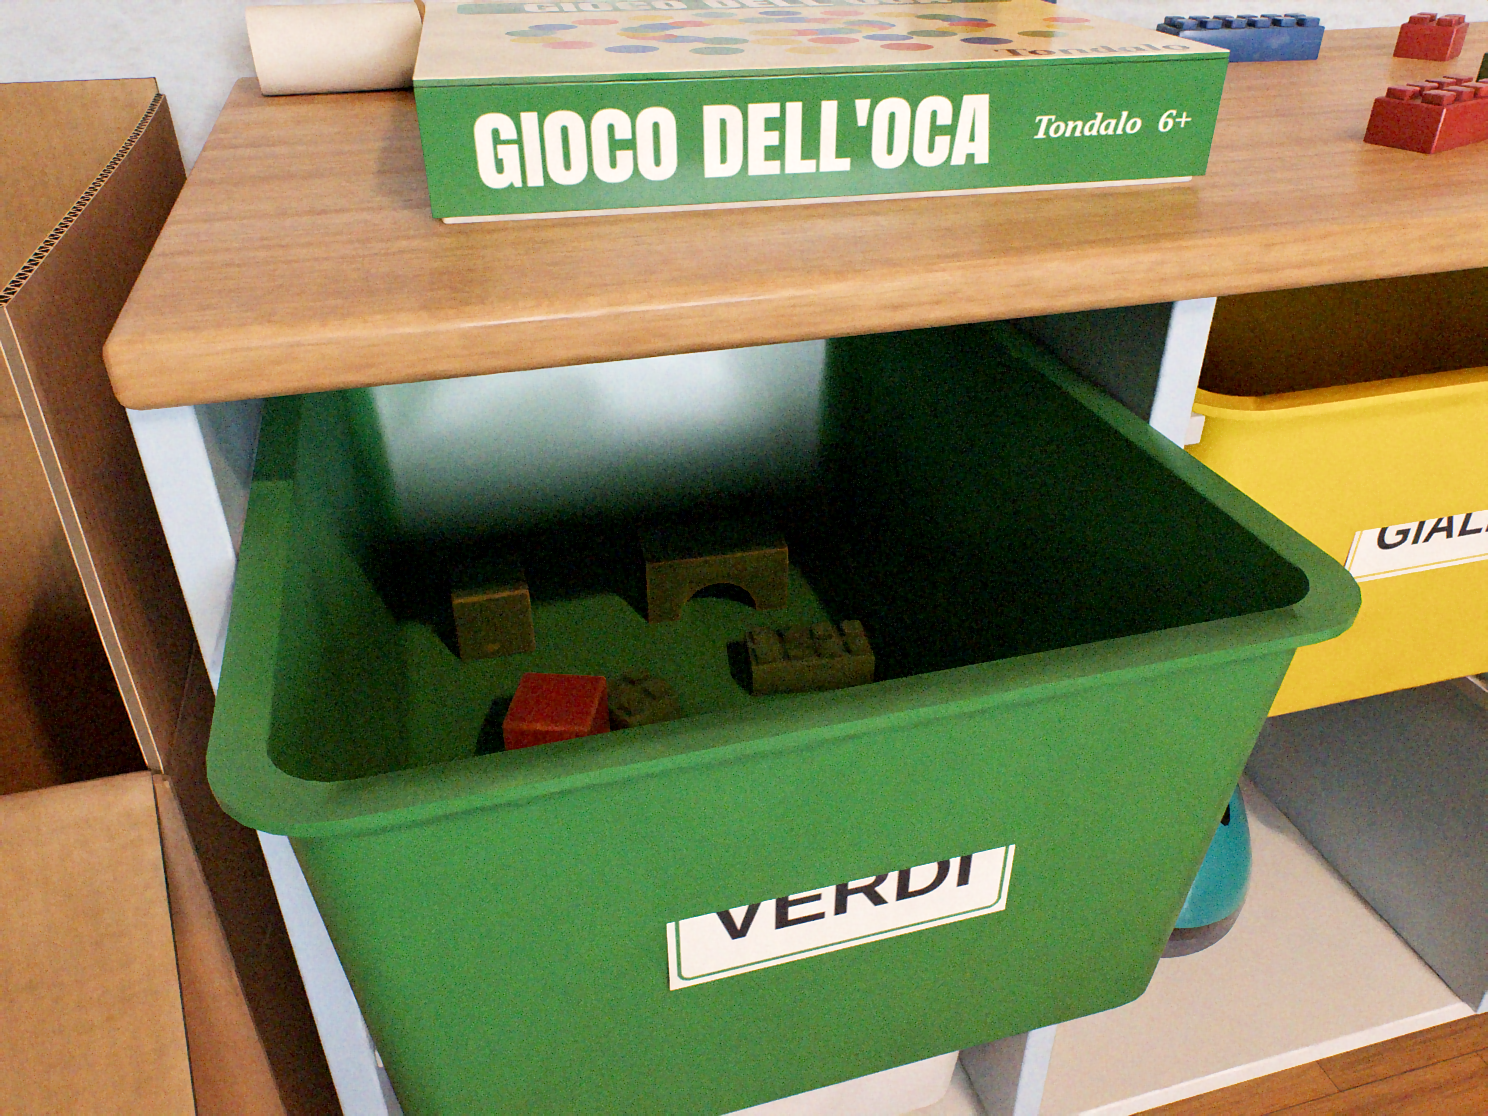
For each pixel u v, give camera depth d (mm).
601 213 420
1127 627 438
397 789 267
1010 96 427
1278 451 476
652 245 390
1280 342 823
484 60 413
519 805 286
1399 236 416
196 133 689
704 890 325
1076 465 462
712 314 356
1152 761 352
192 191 447
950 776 328
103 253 455
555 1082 357
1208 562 389
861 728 290
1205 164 458
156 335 318
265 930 574
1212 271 401
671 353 361
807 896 340
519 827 290
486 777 270
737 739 282
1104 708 330
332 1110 672
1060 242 394
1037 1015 419
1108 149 446
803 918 345
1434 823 785
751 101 408
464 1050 335
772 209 429
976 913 368
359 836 277
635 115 402
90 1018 421
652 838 307
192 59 670
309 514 413
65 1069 418
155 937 428
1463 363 684
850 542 713
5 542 743
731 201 425
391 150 509
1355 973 804
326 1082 666
